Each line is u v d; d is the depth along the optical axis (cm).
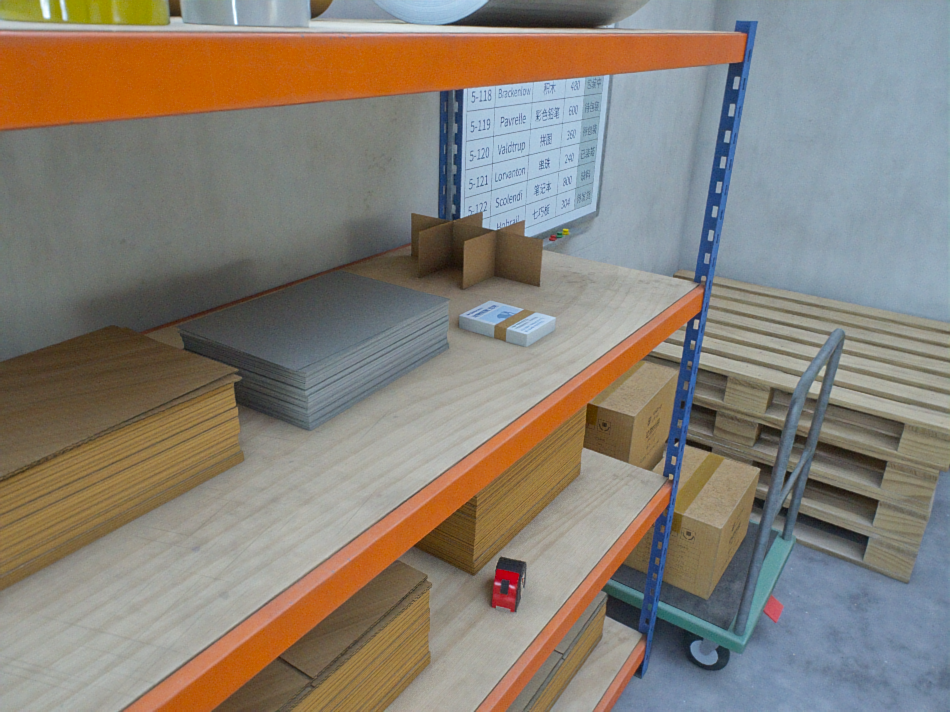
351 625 110.7
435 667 127.7
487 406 108.4
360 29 67.8
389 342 111.9
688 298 154.2
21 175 108.1
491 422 104.1
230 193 138.4
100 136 116.0
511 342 129.6
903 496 235.3
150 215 126.3
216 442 89.2
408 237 185.1
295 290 123.8
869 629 224.5
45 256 113.8
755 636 220.2
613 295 153.8
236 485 88.5
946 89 282.9
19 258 110.8
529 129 216.1
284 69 54.7
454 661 129.0
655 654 212.7
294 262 155.9
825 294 330.1
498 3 103.6
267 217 147.0
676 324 149.5
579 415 173.3
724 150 151.6
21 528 71.7
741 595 208.2
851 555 252.2
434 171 186.9
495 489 147.0
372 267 165.6
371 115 163.5
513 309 137.8
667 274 354.1
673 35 111.3
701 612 201.7
